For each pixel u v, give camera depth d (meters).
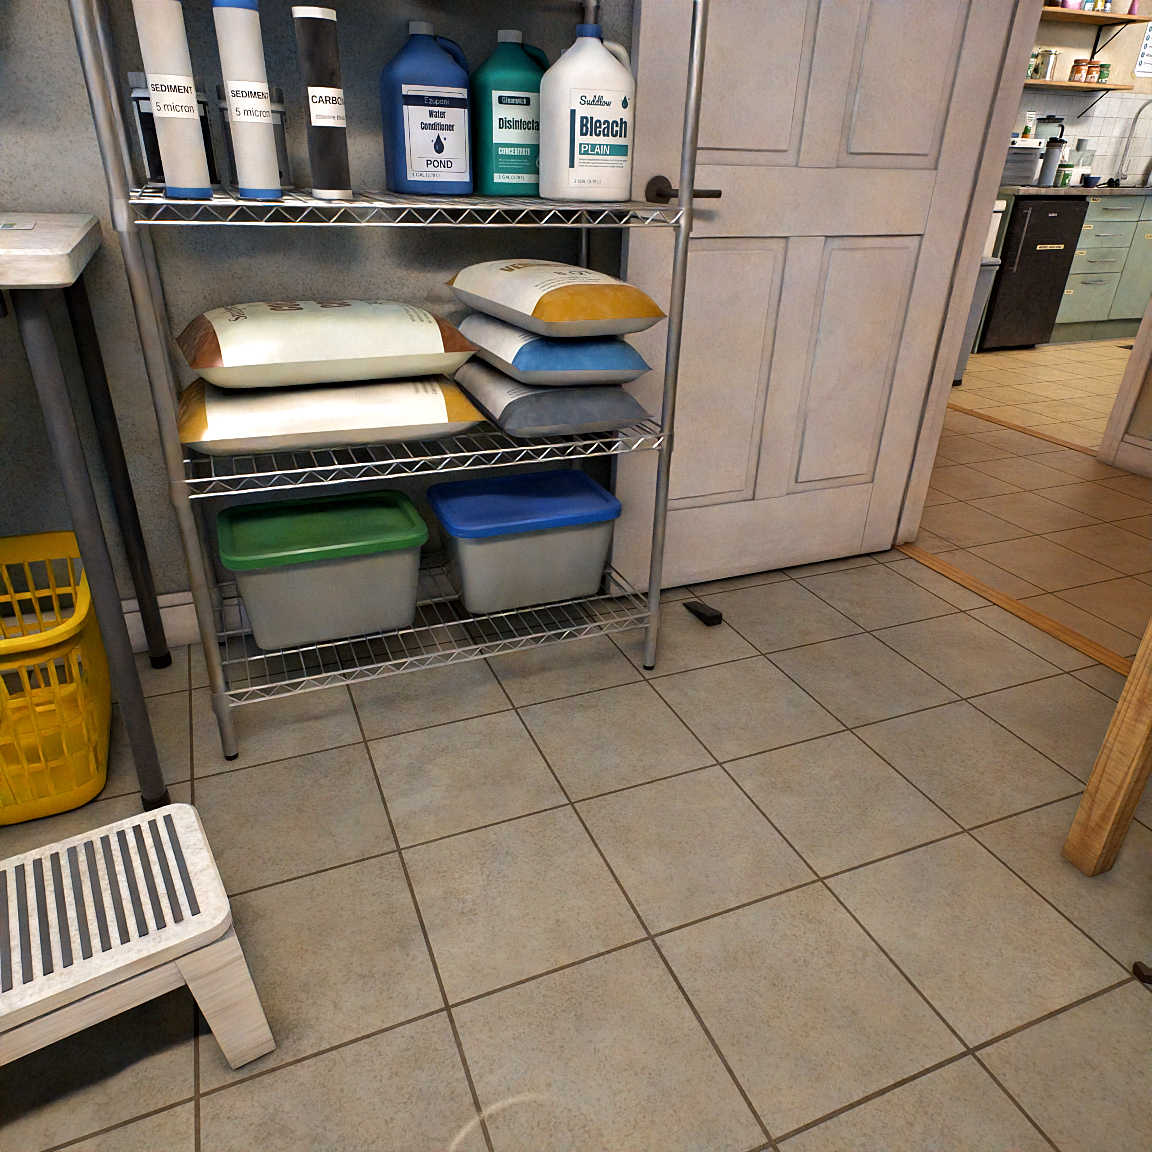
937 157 1.999
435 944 1.220
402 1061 1.065
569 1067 1.063
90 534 1.217
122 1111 1.005
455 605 2.130
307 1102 1.018
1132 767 1.276
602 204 1.494
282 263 1.689
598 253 1.932
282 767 1.556
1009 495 2.964
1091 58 5.316
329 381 1.448
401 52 1.484
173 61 1.164
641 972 1.188
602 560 2.281
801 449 2.208
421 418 1.503
